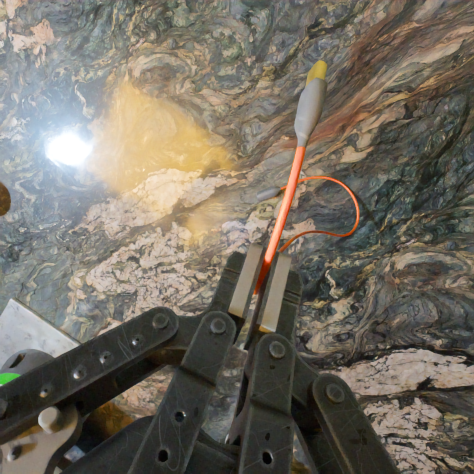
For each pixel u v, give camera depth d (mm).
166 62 533
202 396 91
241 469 82
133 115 565
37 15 550
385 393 625
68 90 573
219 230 594
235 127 541
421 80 483
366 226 548
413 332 584
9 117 606
